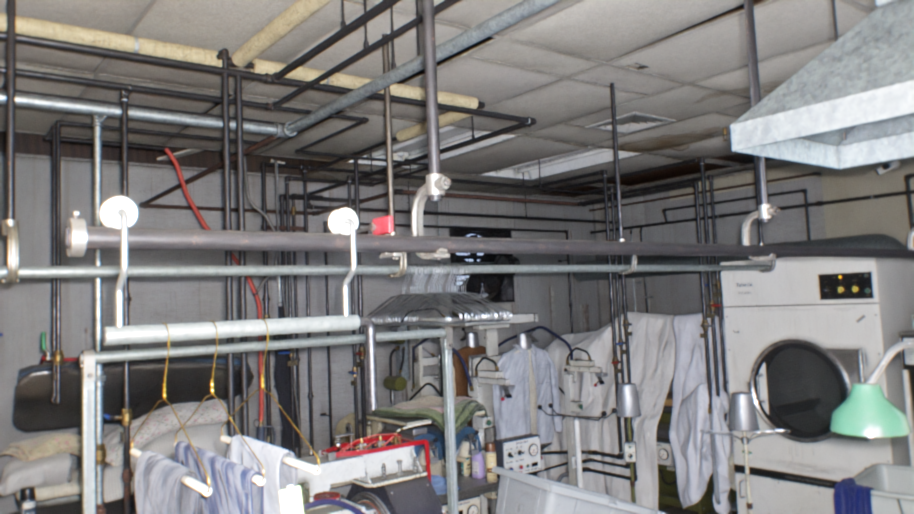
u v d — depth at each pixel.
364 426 4.243
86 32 2.361
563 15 2.638
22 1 2.290
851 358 4.218
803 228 5.927
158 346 4.948
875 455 4.128
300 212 5.548
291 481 1.144
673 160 5.537
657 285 7.068
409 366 5.763
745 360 4.772
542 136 4.599
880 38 1.204
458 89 3.470
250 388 5.310
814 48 3.130
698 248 1.954
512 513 3.313
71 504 3.967
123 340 1.072
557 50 3.020
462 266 2.848
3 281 1.920
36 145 4.606
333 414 5.694
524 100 3.737
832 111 1.217
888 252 2.669
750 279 4.751
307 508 2.567
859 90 1.187
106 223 1.089
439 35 2.826
